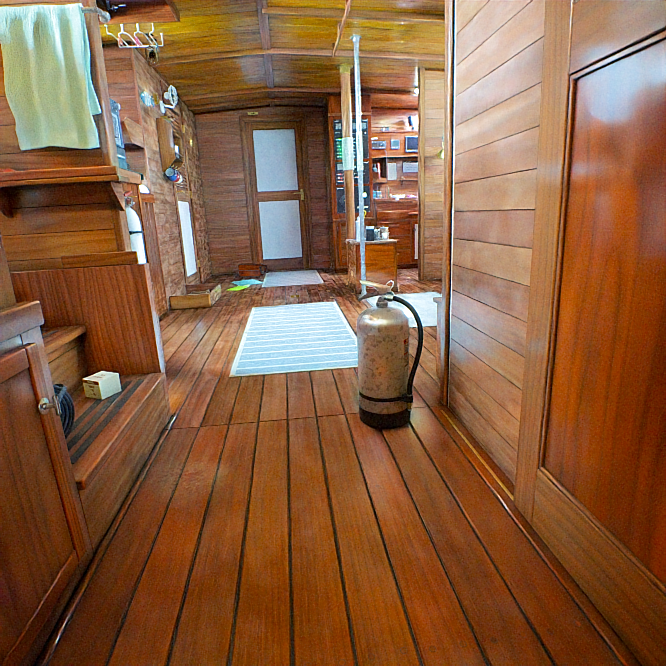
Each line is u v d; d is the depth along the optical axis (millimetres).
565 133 776
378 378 1451
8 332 721
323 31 3291
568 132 768
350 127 4165
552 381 889
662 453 622
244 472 1283
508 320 1130
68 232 1485
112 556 973
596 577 769
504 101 1061
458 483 1180
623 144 652
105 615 821
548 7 785
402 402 1489
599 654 700
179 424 1608
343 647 742
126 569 934
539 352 912
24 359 748
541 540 959
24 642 679
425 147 4286
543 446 928
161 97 3915
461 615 789
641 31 587
